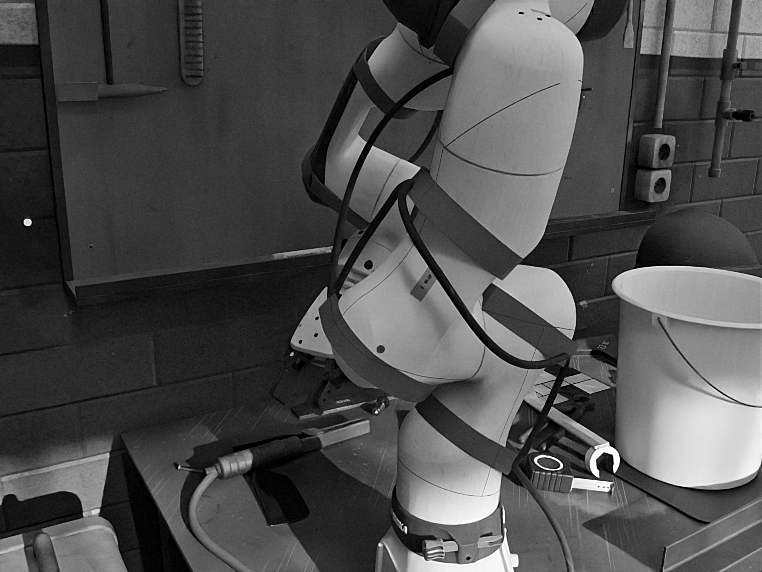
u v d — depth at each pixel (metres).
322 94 1.228
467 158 0.599
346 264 0.714
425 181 0.651
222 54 1.128
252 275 1.150
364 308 0.673
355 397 1.331
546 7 0.591
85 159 1.069
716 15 1.697
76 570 0.940
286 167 1.230
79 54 1.027
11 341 1.111
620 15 0.628
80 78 1.036
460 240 0.624
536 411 1.303
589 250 1.687
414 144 1.343
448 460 0.732
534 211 0.621
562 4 0.606
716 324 0.961
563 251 1.647
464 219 0.621
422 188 0.648
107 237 1.114
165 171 1.132
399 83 0.793
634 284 1.184
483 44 0.567
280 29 1.163
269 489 1.041
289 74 1.190
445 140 0.615
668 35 1.604
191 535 0.953
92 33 1.028
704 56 1.715
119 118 1.077
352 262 0.712
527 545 0.946
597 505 1.032
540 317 0.715
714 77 1.755
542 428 1.231
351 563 0.908
